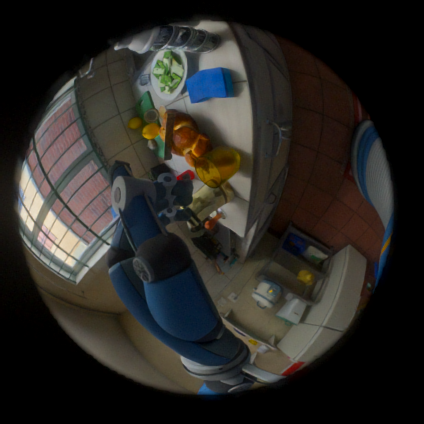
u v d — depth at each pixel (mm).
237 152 237
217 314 64
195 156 276
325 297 415
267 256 1231
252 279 1094
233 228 500
